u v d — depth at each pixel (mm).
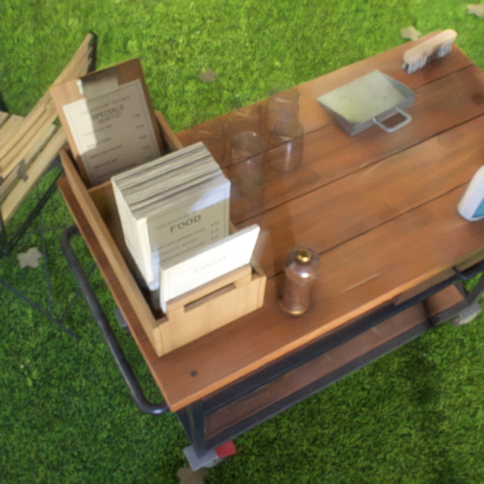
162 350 1116
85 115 1168
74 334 1941
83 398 1868
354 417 1867
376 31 2728
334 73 1512
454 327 2026
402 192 1338
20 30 2648
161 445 1807
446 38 1512
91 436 1813
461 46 2690
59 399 1865
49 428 1819
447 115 1455
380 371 1942
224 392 1370
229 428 1653
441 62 1543
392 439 1831
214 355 1138
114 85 1155
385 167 1371
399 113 1453
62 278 2061
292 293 1123
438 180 1358
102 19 2701
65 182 1322
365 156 1385
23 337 1960
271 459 1795
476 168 1378
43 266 2089
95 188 1176
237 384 1380
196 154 979
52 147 1714
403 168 1371
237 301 1114
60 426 1822
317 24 2739
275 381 1578
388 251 1263
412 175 1362
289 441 1825
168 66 2579
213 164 971
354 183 1346
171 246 1016
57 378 1897
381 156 1386
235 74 2564
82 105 1155
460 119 1450
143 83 1190
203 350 1143
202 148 988
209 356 1137
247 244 957
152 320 1039
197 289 1010
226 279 1023
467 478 1786
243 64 2589
